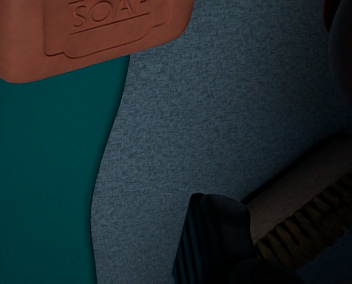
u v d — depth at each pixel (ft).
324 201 1.664
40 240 1.426
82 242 1.482
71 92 1.265
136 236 1.563
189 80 1.394
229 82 1.447
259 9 1.381
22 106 1.239
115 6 1.095
